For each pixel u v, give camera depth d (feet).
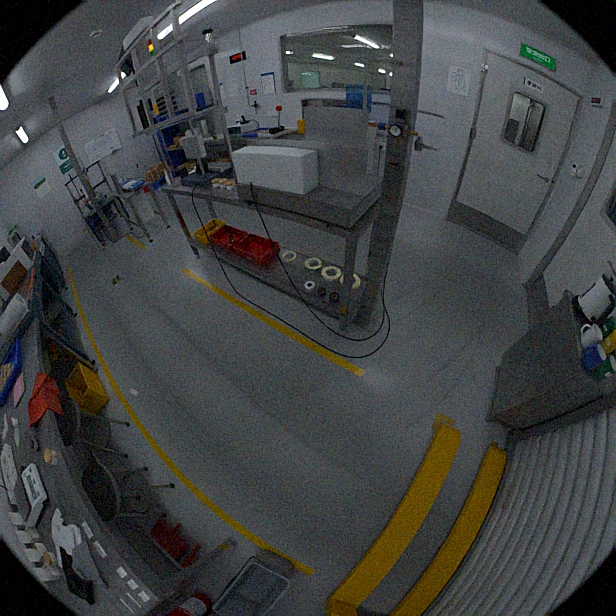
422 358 4.494
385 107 5.649
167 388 4.304
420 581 1.693
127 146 10.193
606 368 1.134
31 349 2.105
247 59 5.775
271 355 4.738
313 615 1.511
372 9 2.608
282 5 2.867
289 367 4.567
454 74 3.449
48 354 3.847
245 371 4.543
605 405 1.084
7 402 1.380
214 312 5.462
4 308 2.644
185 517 2.711
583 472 0.951
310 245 6.732
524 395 2.486
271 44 4.905
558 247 3.835
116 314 5.630
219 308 5.526
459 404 3.819
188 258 6.816
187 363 4.664
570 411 1.791
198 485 3.146
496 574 0.967
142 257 7.202
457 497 2.734
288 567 2.067
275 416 3.991
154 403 4.085
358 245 6.653
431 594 1.408
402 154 2.104
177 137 10.343
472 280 5.711
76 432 2.178
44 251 5.760
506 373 3.399
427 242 6.714
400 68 1.306
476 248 6.576
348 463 3.422
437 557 1.952
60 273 6.853
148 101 2.238
